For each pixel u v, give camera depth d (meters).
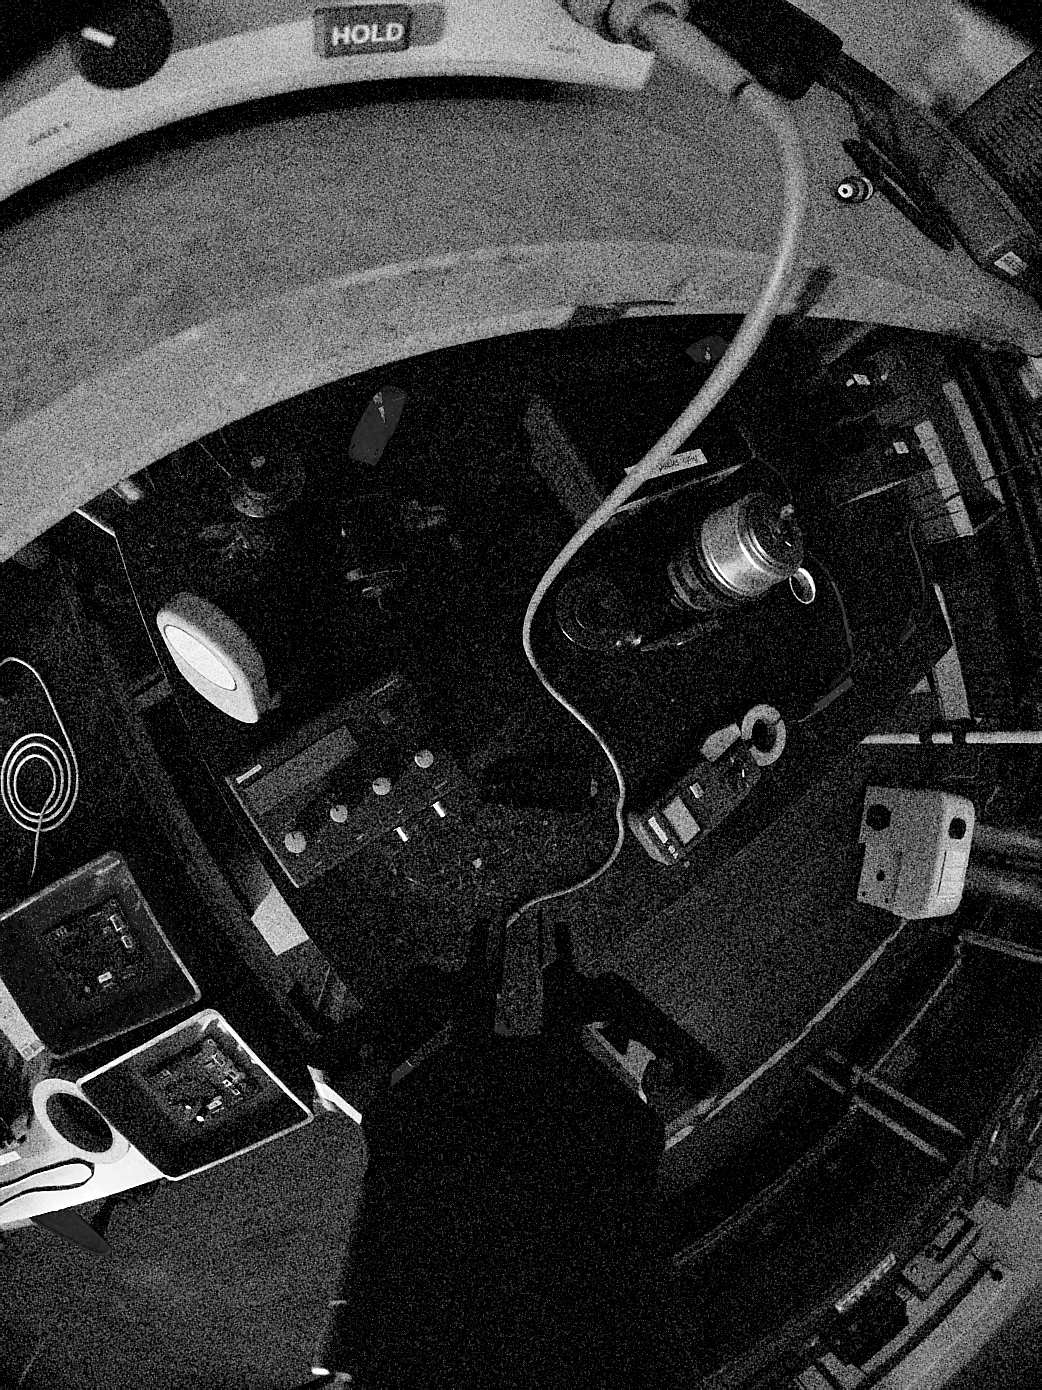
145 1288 0.692
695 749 0.420
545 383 0.358
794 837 1.404
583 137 0.059
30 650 0.265
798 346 0.515
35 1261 0.546
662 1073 0.118
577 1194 0.065
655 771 0.420
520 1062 0.120
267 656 0.265
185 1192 0.820
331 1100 0.111
